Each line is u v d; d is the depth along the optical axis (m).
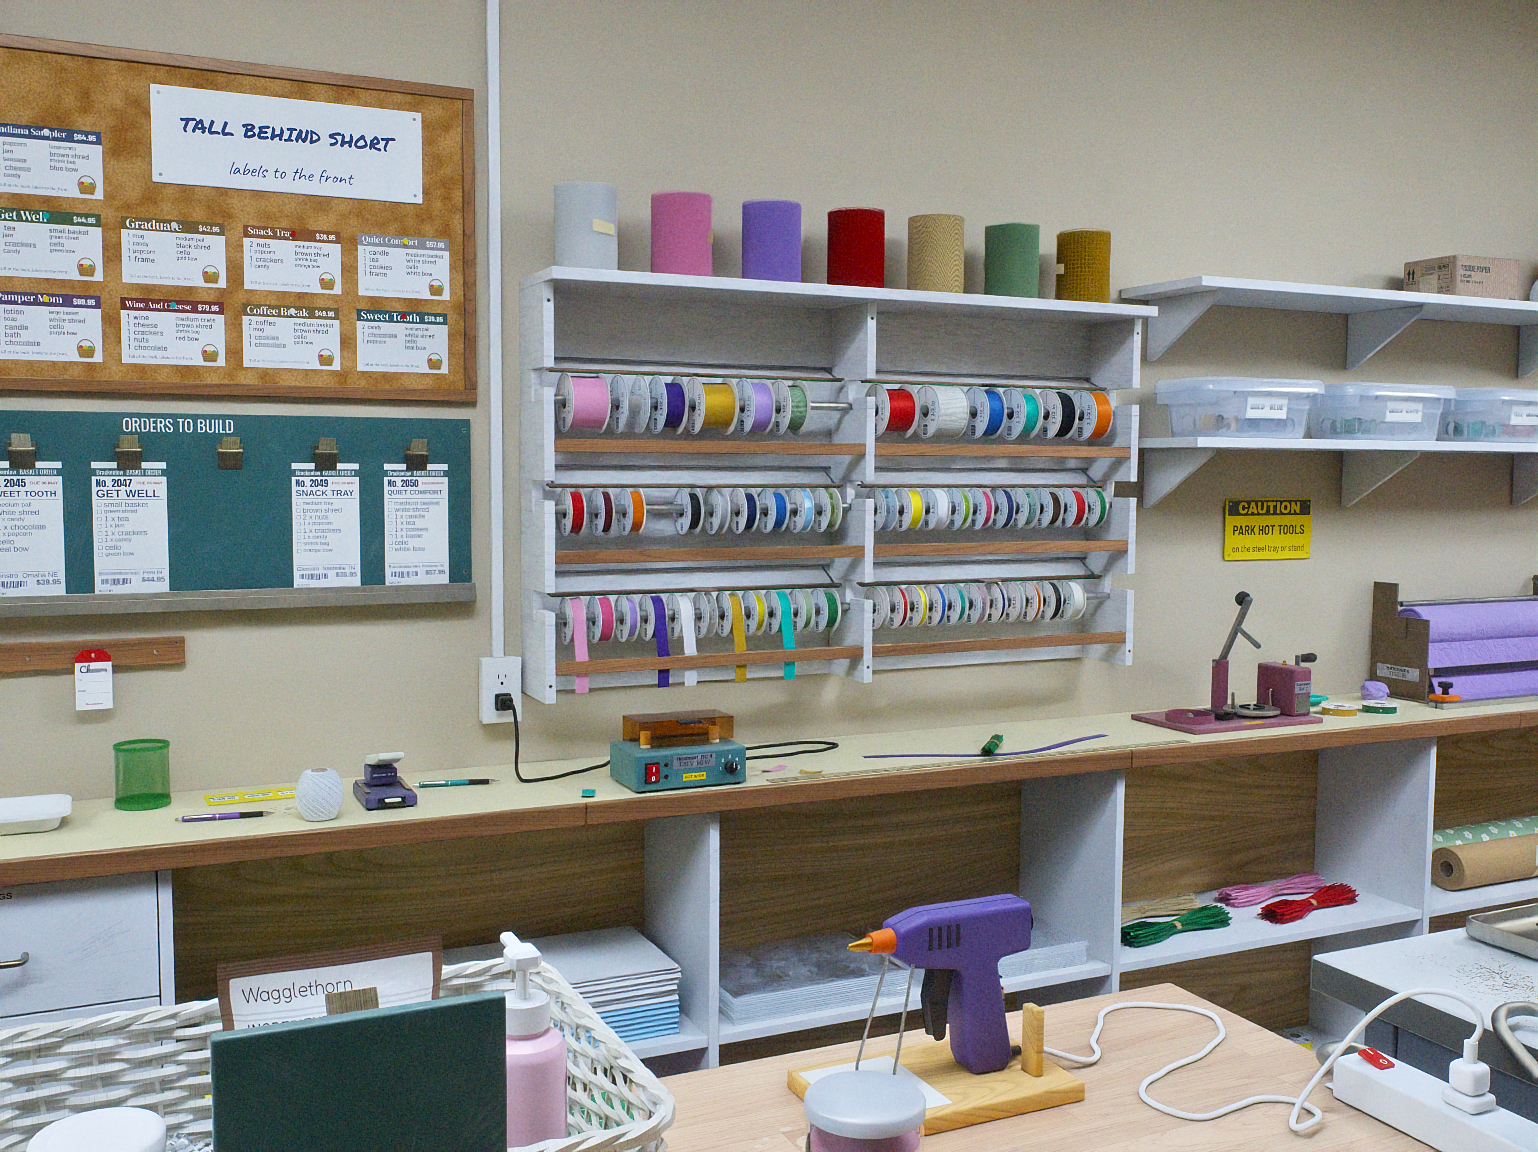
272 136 2.319
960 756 2.671
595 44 2.552
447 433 2.480
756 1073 1.274
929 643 2.762
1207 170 3.157
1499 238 3.560
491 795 2.335
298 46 2.342
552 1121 0.897
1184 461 3.020
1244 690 3.314
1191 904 3.120
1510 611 3.490
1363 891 3.302
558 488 2.573
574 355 2.568
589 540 2.605
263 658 2.390
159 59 2.240
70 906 1.999
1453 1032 1.428
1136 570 3.155
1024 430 2.872
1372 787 3.277
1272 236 3.249
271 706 2.401
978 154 2.905
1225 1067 1.293
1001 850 3.049
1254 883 3.361
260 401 2.358
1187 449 3.011
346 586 2.398
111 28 2.225
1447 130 3.457
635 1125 0.862
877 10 2.785
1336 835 3.376
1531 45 3.558
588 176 2.565
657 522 2.658
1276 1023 3.426
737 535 2.729
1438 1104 1.139
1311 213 3.294
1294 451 3.325
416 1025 0.707
